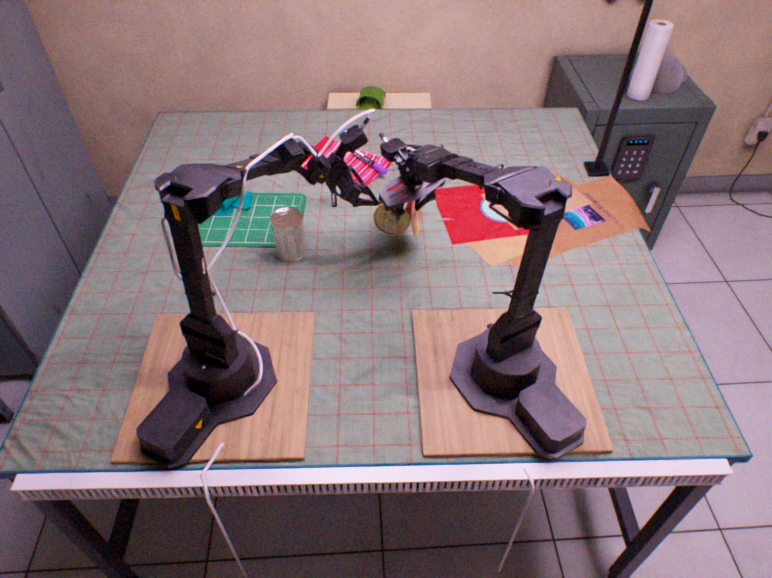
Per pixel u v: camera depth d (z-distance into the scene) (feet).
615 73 7.176
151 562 5.426
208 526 5.660
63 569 5.379
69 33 7.015
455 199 5.217
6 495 5.866
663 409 3.722
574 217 5.029
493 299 4.381
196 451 3.460
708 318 7.531
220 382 3.528
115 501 5.829
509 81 7.807
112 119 7.855
